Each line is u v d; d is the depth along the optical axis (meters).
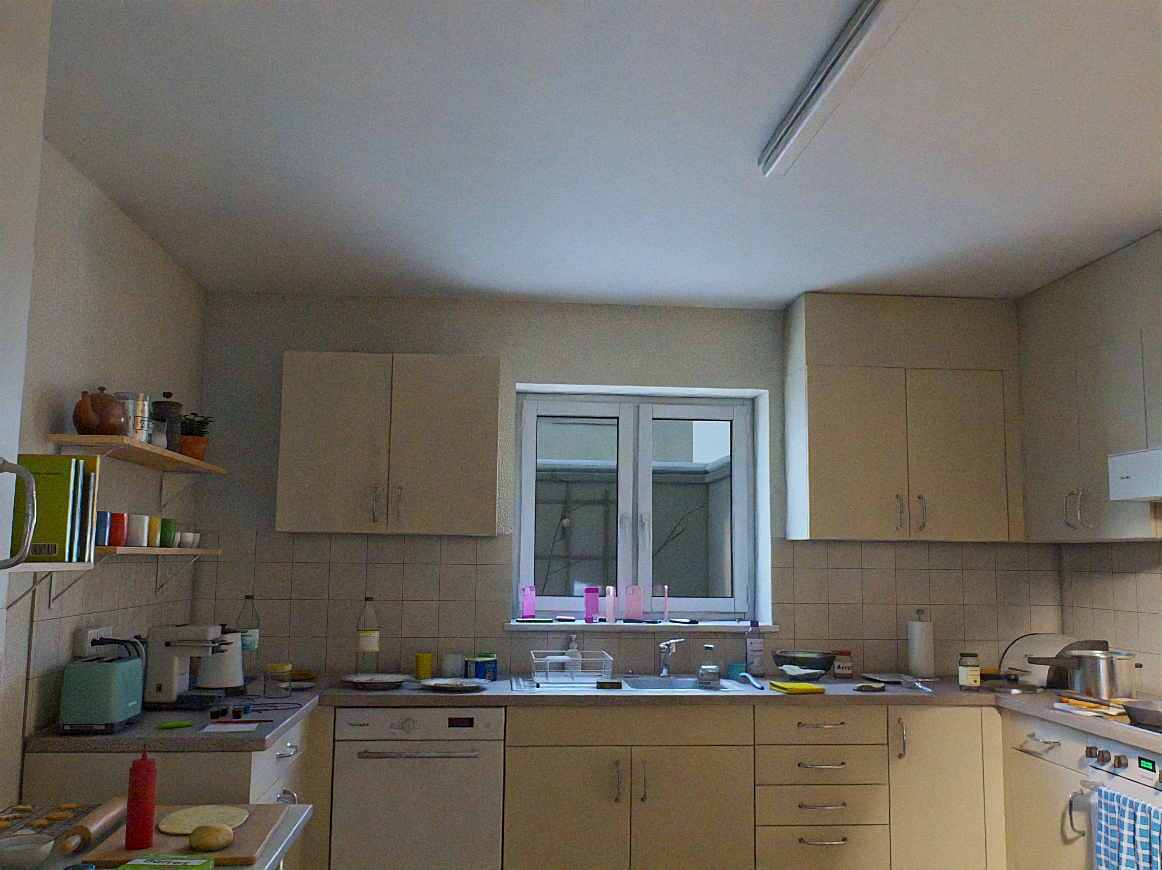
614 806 3.674
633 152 2.807
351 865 3.568
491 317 4.439
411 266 3.942
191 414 3.789
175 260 3.897
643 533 4.624
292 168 2.952
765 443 4.541
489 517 4.002
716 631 4.341
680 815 3.692
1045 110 2.516
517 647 4.279
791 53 2.247
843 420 4.175
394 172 2.974
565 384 4.434
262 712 3.180
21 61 1.342
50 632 2.841
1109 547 4.164
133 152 2.847
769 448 4.483
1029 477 4.157
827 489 4.136
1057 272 3.922
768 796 3.727
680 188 3.076
